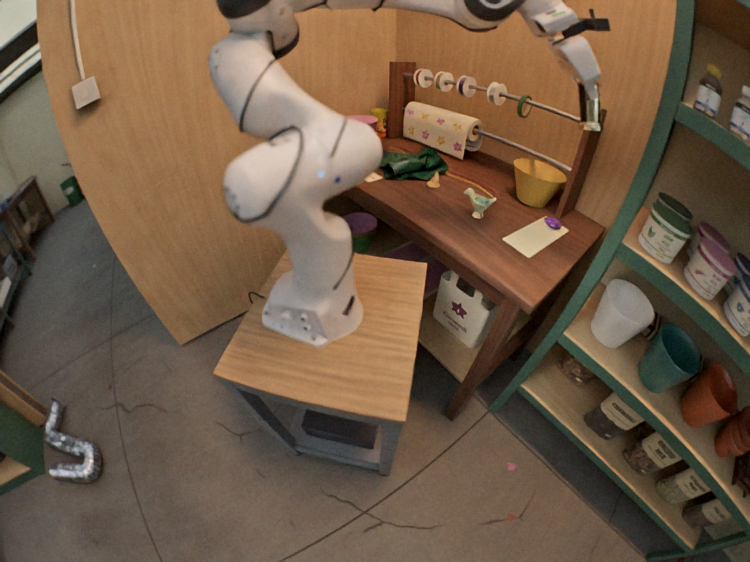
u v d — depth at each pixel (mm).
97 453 839
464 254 649
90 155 628
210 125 874
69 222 2579
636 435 718
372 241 1474
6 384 643
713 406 363
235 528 796
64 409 990
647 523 646
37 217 2308
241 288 1418
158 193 892
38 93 1673
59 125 482
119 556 564
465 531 814
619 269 769
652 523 635
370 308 650
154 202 900
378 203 831
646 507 538
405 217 759
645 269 446
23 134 1823
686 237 374
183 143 849
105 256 1969
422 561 742
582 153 619
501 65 781
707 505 351
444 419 1147
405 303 660
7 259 1431
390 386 519
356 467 1010
